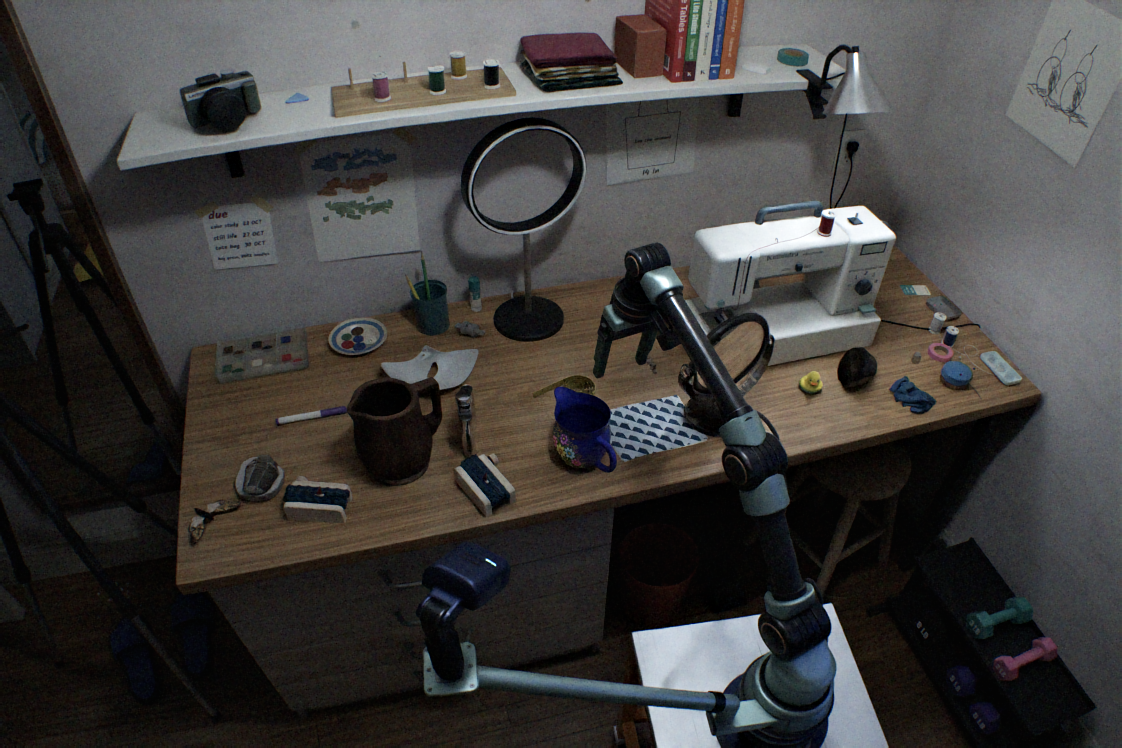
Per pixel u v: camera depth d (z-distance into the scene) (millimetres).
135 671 1778
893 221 1996
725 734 1157
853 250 1488
